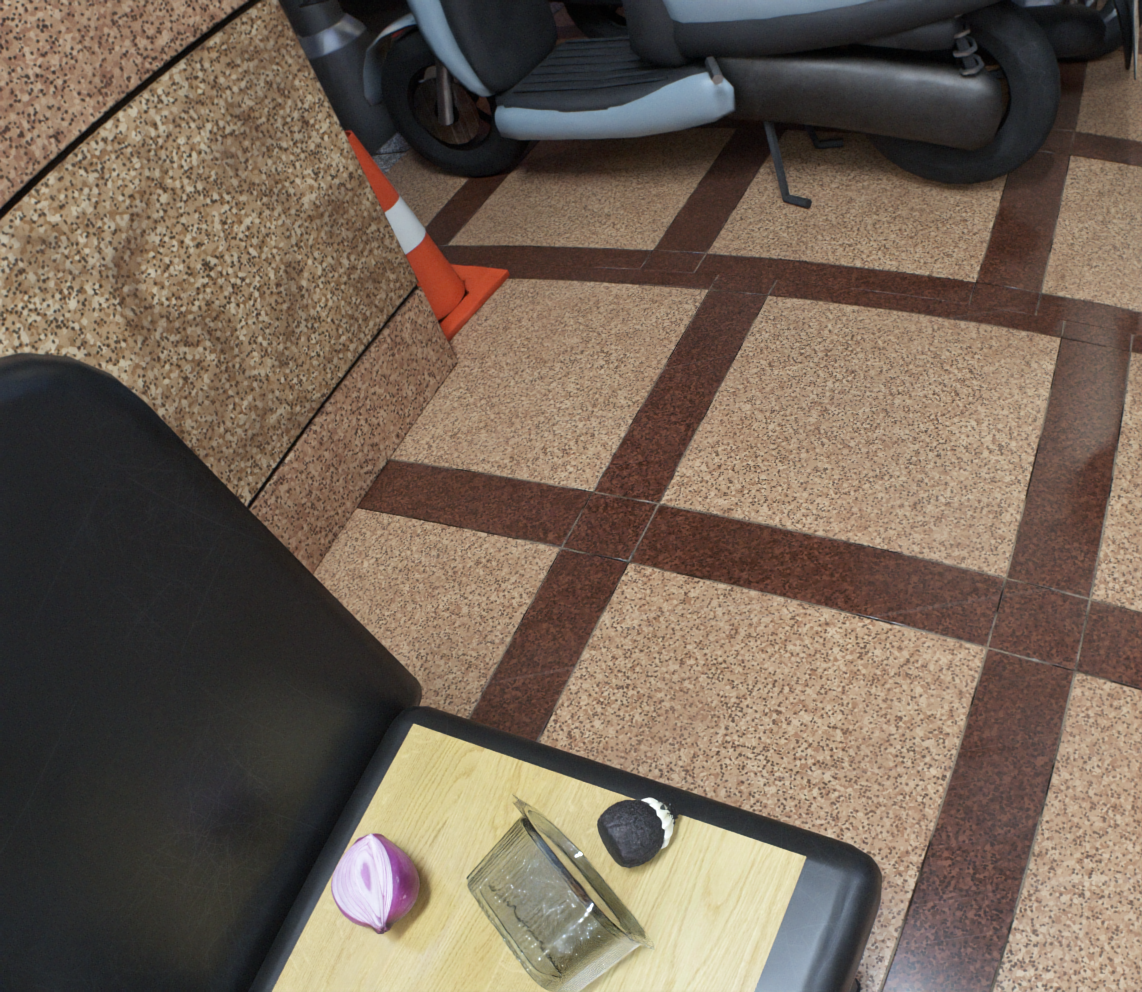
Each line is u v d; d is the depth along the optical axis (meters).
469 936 0.680
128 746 0.578
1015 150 1.495
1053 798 1.076
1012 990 0.988
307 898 0.734
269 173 1.185
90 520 0.514
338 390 1.490
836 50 1.427
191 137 1.041
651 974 0.633
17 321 0.927
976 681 1.174
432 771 0.756
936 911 1.053
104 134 0.925
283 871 0.734
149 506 0.550
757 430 1.473
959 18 1.253
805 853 0.648
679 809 0.689
